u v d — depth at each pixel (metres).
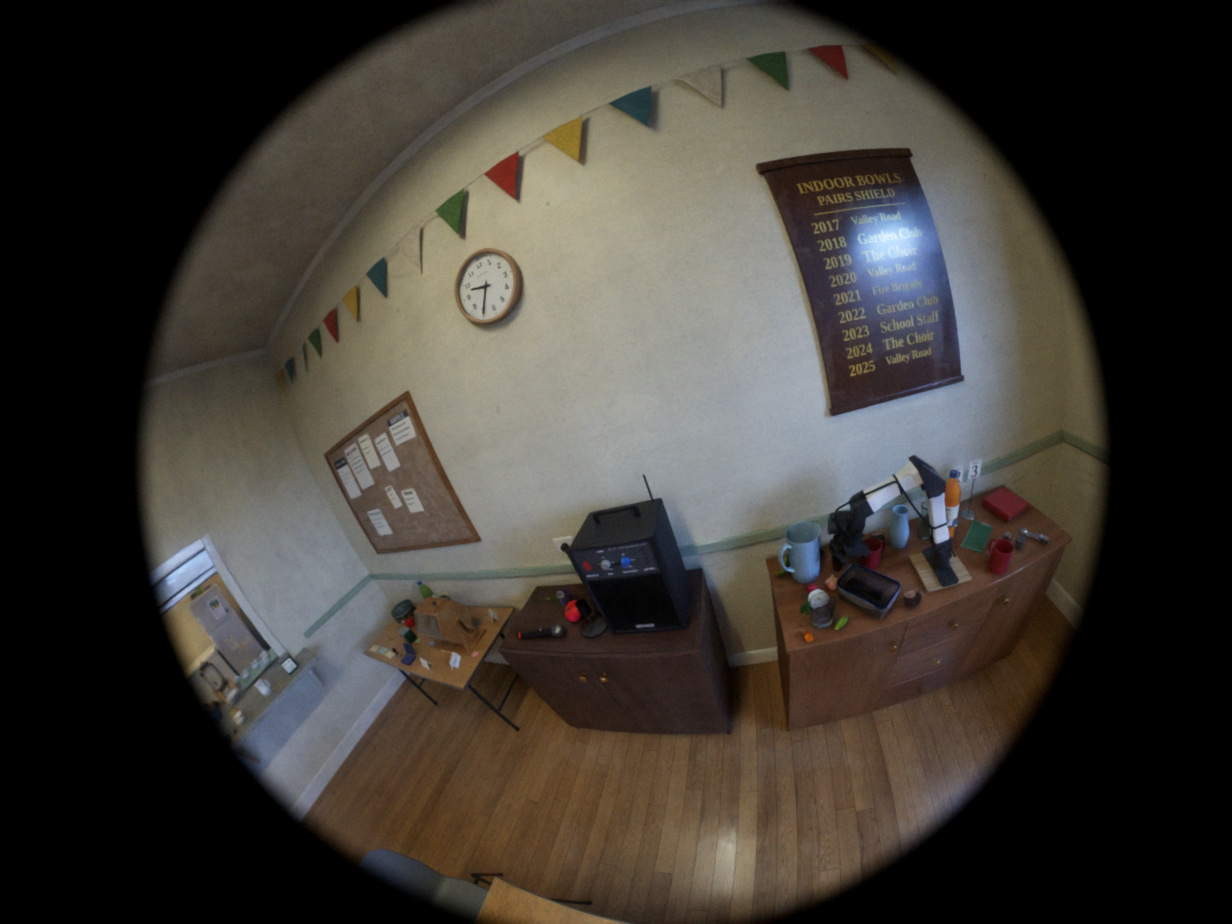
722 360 1.007
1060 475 0.666
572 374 1.138
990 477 0.859
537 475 1.342
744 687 1.408
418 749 1.382
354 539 2.039
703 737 1.214
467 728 1.557
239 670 1.789
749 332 0.951
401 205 0.974
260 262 0.813
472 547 1.635
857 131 0.551
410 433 1.410
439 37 0.348
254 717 0.696
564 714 1.351
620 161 0.800
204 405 1.018
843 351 0.877
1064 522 0.631
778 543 1.219
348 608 1.889
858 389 0.908
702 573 1.282
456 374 1.242
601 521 1.098
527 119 0.763
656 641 1.022
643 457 1.204
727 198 0.790
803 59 0.456
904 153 0.512
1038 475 0.753
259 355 1.474
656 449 1.180
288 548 1.553
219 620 1.808
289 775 0.739
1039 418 0.678
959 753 0.494
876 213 0.659
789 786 0.812
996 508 0.737
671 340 1.019
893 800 0.513
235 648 1.880
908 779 0.554
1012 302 0.581
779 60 0.474
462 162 0.867
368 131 0.605
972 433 0.833
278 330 1.429
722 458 1.137
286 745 0.871
